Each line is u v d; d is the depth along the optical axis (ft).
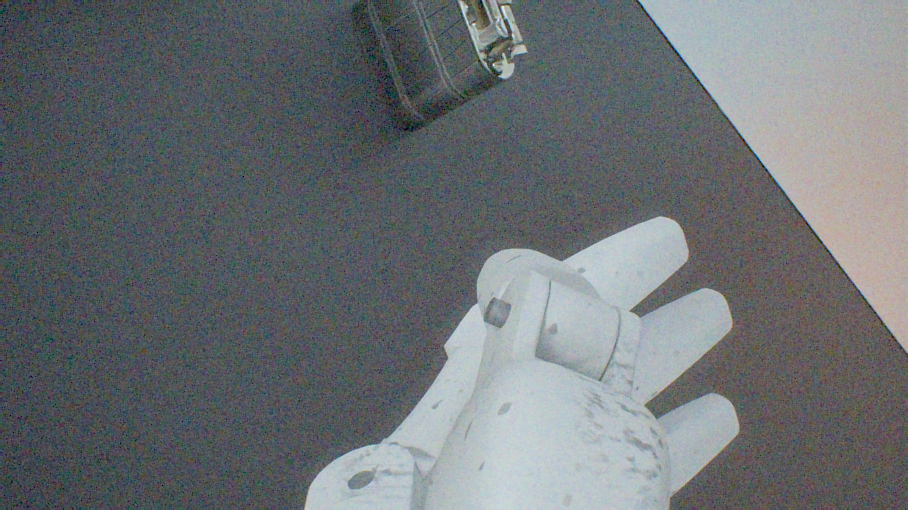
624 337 0.466
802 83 2.307
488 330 0.490
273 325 1.435
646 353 0.758
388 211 1.637
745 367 2.142
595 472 0.386
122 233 1.331
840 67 2.261
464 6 1.606
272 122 1.543
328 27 1.676
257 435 1.366
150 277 1.337
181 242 1.382
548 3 2.089
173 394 1.308
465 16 1.601
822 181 2.425
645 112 2.194
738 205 2.319
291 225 1.507
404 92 1.675
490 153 1.836
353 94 1.666
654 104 2.225
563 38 2.085
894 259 2.483
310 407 1.432
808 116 2.345
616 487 0.386
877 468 2.357
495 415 0.399
